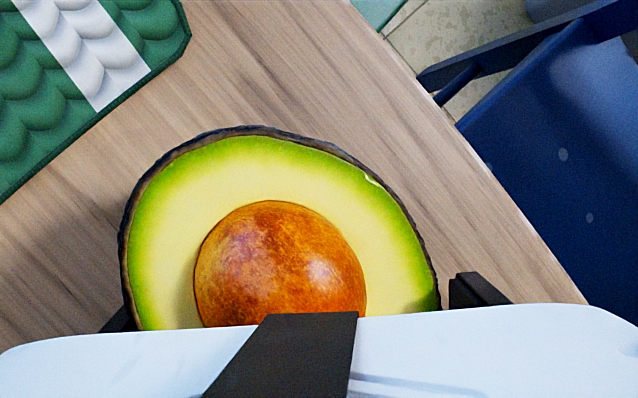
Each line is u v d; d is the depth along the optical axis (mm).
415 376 65
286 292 121
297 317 87
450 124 192
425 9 1029
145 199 125
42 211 156
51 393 66
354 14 183
